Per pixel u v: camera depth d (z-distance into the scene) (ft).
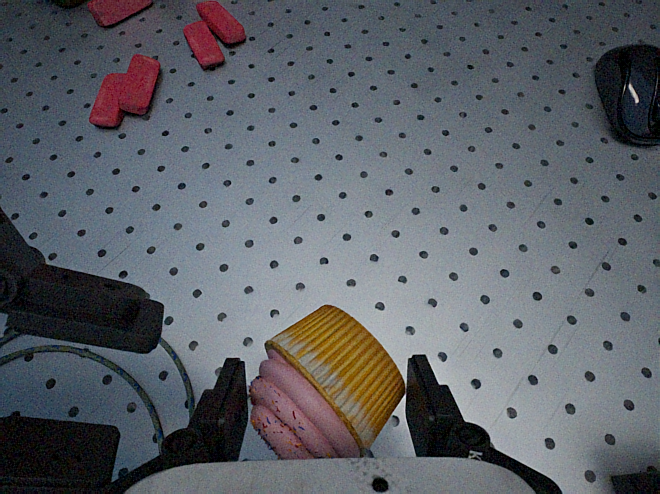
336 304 0.924
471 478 0.318
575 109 1.143
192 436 0.435
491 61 1.225
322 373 0.510
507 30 1.278
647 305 0.910
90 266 0.974
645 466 0.781
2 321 0.923
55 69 1.246
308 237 0.995
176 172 1.081
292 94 1.207
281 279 0.951
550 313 0.906
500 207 1.019
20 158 1.110
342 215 1.018
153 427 0.826
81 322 0.399
